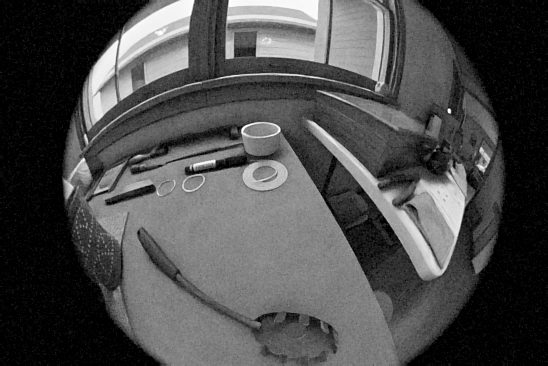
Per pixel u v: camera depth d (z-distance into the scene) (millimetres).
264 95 410
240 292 117
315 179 794
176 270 105
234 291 116
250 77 329
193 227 170
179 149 328
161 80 264
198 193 218
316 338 72
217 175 255
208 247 152
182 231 161
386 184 201
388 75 466
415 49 289
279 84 397
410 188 192
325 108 341
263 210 205
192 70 298
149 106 254
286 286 127
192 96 330
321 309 104
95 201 124
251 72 377
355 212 876
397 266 662
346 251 159
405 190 207
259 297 115
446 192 207
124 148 306
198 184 234
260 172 268
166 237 147
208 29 200
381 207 206
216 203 207
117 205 155
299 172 274
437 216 142
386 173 231
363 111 219
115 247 81
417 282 503
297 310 105
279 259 152
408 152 213
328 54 385
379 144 205
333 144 325
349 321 87
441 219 137
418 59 340
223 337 68
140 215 160
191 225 171
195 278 117
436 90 525
